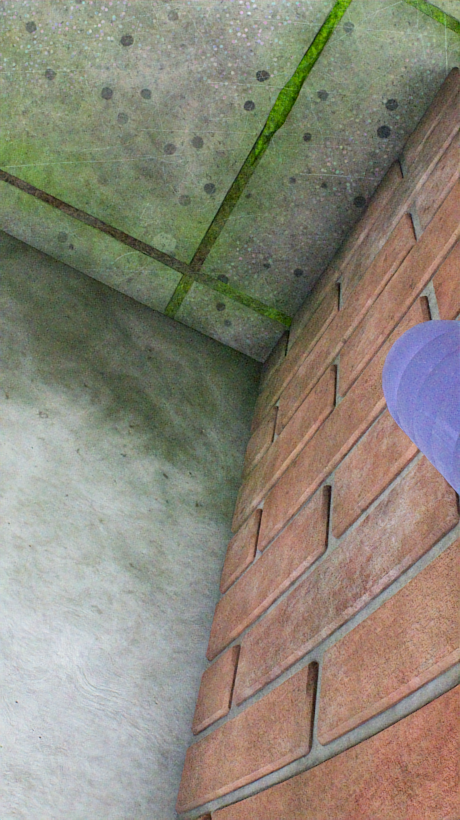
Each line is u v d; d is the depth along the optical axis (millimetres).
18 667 431
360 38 682
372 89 708
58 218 821
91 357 745
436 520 308
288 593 440
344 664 310
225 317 863
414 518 329
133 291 859
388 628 293
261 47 698
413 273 509
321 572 398
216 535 635
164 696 470
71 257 845
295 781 279
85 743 406
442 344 84
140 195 795
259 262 822
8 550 510
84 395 695
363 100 715
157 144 763
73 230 827
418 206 574
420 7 659
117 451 659
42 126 764
